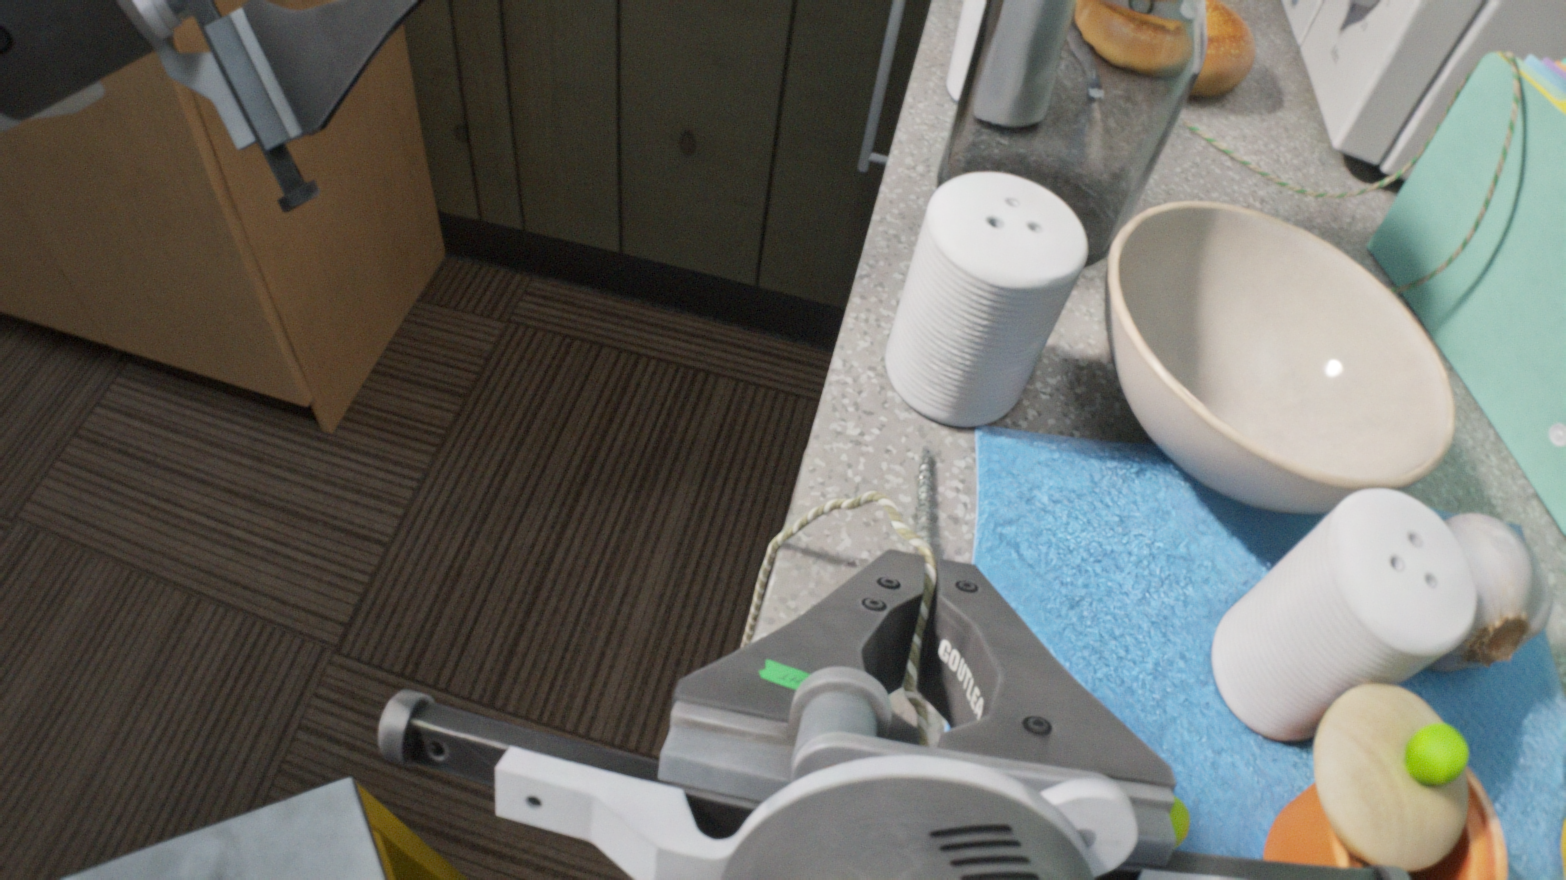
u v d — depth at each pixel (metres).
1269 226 0.321
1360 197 0.442
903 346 0.306
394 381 1.405
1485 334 0.352
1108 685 0.266
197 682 1.091
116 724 1.039
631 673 1.189
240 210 0.976
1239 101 0.477
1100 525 0.298
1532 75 0.312
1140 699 0.265
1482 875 0.197
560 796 0.140
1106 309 0.286
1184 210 0.316
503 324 1.494
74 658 1.077
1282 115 0.477
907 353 0.305
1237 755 0.257
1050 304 0.271
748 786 0.144
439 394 1.401
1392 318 0.302
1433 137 0.381
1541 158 0.306
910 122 0.417
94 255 1.080
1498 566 0.243
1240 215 0.321
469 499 1.304
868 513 0.295
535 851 1.043
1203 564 0.295
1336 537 0.219
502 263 1.553
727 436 1.419
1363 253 0.413
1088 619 0.278
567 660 1.188
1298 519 0.309
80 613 1.113
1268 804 0.249
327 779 1.051
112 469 1.247
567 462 1.360
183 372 1.364
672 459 1.384
